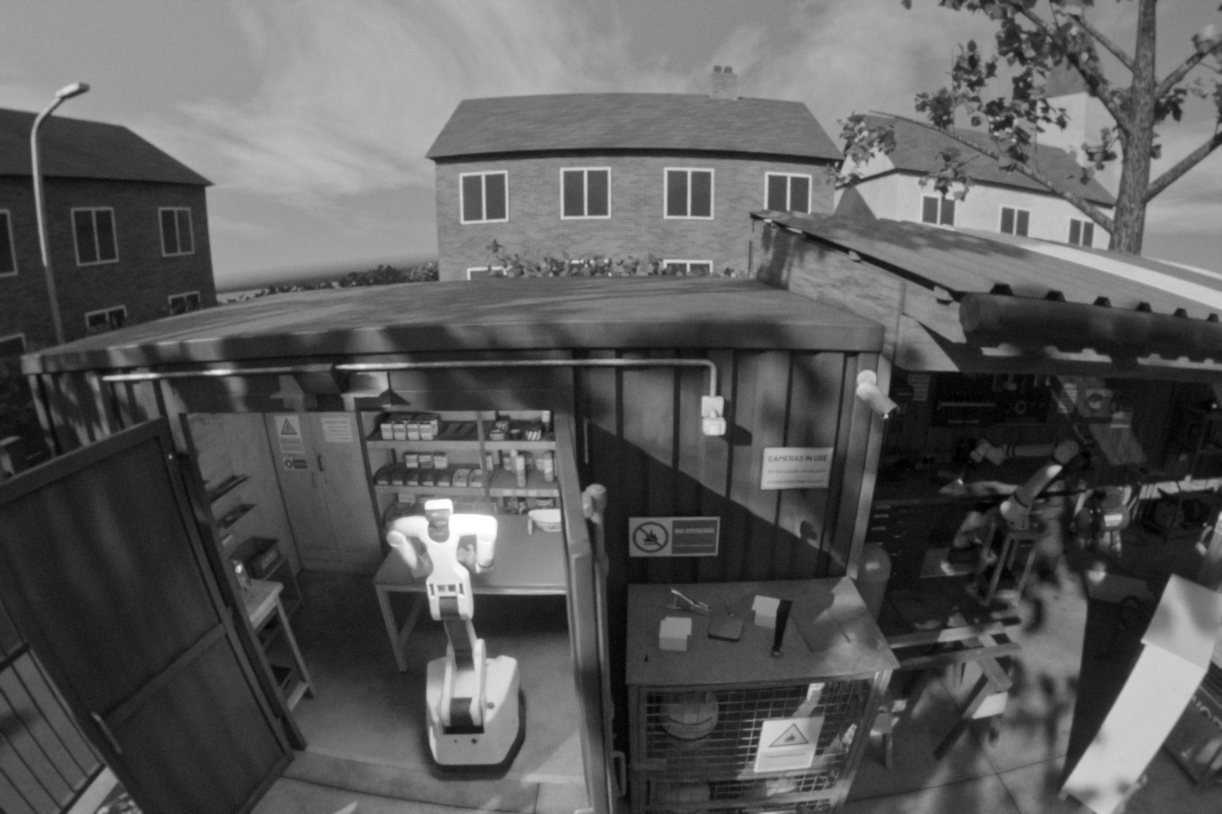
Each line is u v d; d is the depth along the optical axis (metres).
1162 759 2.148
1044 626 3.500
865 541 3.953
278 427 3.854
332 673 3.167
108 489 1.545
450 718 2.470
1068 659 3.120
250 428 3.667
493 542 2.578
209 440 3.170
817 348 1.792
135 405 1.867
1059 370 1.641
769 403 1.877
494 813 2.333
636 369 1.862
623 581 2.131
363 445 3.881
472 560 2.924
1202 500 4.659
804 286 2.688
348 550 4.219
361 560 4.250
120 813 1.816
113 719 1.427
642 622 1.862
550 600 4.129
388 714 2.899
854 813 2.294
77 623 1.359
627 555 2.099
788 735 1.720
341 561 4.263
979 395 4.211
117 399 1.833
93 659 1.408
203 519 2.018
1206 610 1.862
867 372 1.823
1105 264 2.477
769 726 1.700
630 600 1.985
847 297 2.108
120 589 1.563
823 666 1.617
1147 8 3.521
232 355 1.763
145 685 1.614
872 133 7.051
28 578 1.190
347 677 3.152
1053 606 3.712
